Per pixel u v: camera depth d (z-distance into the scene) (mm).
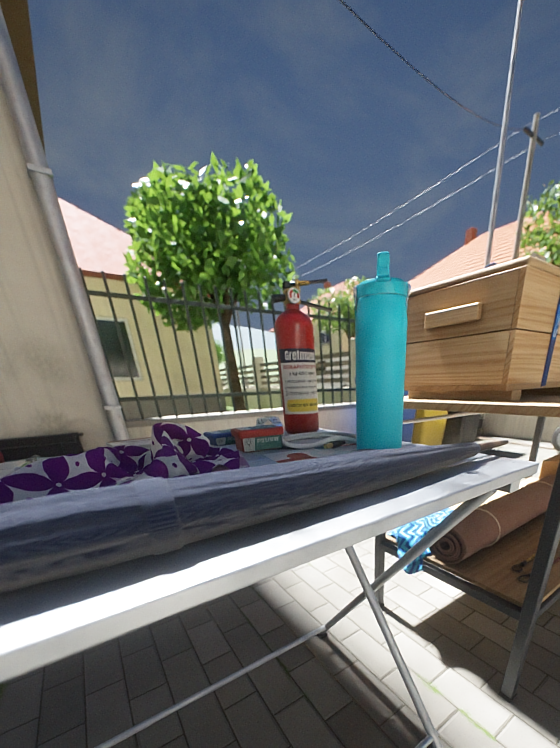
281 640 1110
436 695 901
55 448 1808
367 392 482
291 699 902
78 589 191
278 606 1280
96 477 368
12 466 510
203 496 228
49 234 1530
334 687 934
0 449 1683
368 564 1555
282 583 1427
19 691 950
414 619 1189
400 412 502
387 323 439
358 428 519
